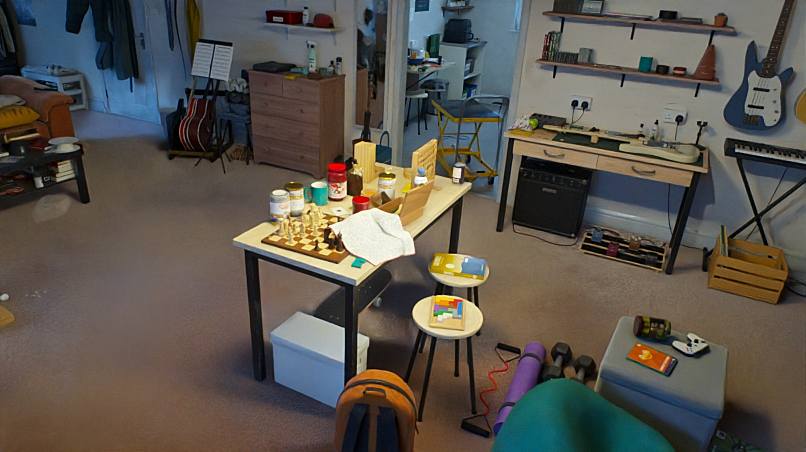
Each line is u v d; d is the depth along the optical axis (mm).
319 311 2955
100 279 3311
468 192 4901
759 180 3749
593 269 3721
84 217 4077
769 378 2760
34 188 3988
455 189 2891
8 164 3755
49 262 3462
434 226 4225
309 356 2391
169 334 2862
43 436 2213
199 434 2269
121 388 2486
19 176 4136
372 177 2936
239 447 2218
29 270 3363
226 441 2242
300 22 4954
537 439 1798
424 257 3763
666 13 3533
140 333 2857
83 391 2455
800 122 3523
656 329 2367
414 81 7065
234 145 5827
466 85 8257
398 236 2312
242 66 5522
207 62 4861
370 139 5116
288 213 2397
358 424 1920
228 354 2738
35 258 3497
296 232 2300
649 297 3423
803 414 2533
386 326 3018
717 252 3547
